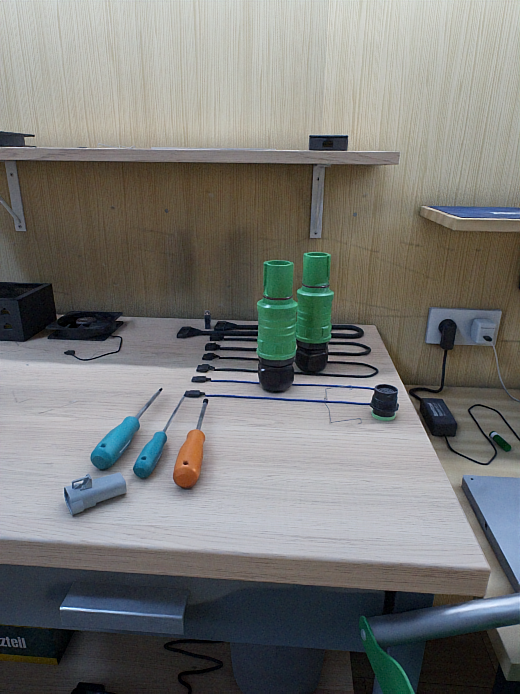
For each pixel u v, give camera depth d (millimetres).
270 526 485
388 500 525
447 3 886
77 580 526
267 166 1007
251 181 1020
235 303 1116
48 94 990
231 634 537
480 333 1046
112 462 564
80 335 978
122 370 842
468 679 1229
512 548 624
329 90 950
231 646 1006
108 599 507
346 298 1093
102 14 933
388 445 627
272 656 919
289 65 940
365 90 945
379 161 785
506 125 948
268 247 1066
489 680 1227
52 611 545
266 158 796
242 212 1044
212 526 484
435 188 998
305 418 691
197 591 519
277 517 498
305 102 960
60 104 995
